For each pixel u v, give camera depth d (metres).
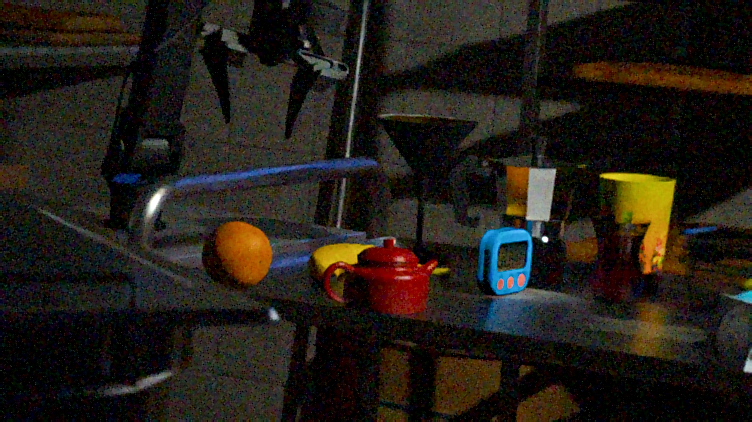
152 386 0.745
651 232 2.337
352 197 4.448
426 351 3.993
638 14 4.102
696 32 4.047
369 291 2.127
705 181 4.061
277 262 2.398
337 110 4.449
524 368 3.920
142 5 4.672
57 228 0.922
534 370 3.922
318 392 2.736
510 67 4.245
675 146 4.005
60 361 0.707
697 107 4.058
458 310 2.177
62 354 0.707
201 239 2.573
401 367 4.024
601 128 4.159
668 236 3.738
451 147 2.467
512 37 4.238
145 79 2.537
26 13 4.455
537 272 2.362
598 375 4.203
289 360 4.555
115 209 2.609
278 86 4.515
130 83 4.703
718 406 3.962
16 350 0.701
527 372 3.920
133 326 0.704
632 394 3.935
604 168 3.727
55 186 4.828
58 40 4.334
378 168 2.572
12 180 4.288
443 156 2.472
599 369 1.951
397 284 2.124
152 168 2.592
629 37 4.115
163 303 0.723
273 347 4.572
